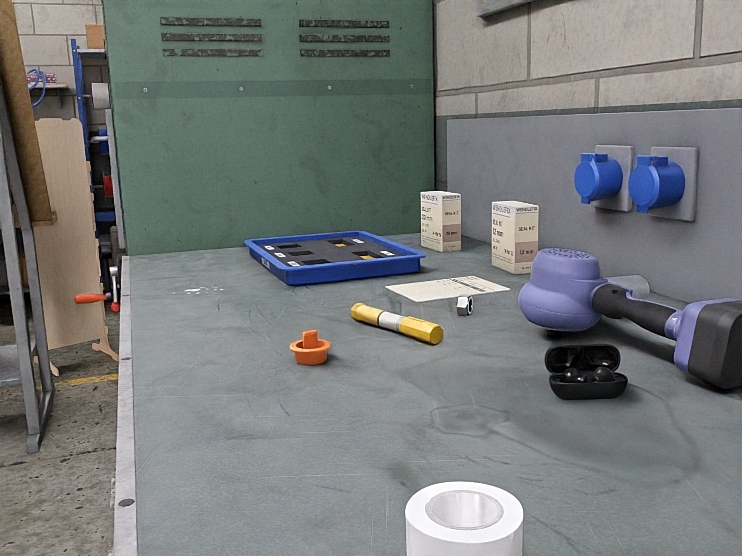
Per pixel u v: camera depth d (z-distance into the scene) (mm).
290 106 1542
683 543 403
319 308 948
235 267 1248
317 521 436
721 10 849
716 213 858
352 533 422
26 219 2957
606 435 543
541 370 688
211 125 1498
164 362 746
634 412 584
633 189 918
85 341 3668
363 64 1576
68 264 3561
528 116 1240
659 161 887
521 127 1262
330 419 588
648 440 532
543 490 465
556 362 642
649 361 704
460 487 370
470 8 1445
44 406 2979
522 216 1106
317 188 1593
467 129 1462
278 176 1561
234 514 447
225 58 1483
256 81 1509
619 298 717
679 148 896
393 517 438
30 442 2634
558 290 748
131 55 1426
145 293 1067
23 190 2874
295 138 1558
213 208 1530
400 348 769
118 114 1438
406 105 1623
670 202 903
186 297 1034
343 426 573
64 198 3507
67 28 4937
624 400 609
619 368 687
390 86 1602
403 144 1638
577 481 475
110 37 1408
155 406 627
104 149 4850
